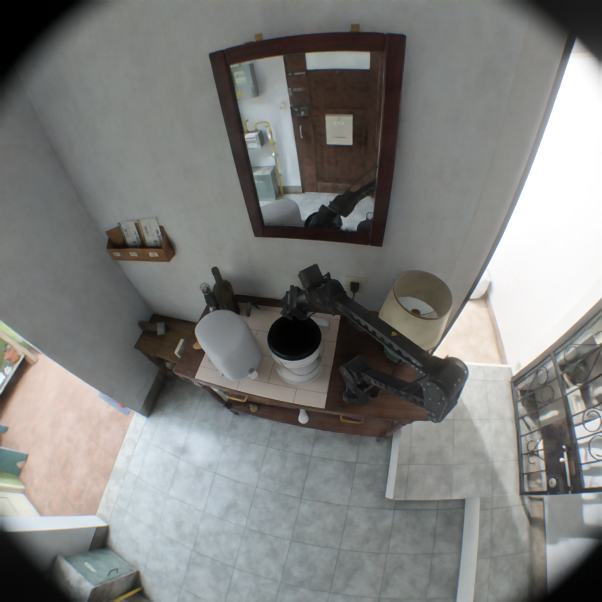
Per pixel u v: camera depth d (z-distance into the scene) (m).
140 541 0.912
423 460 1.138
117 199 0.843
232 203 0.799
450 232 0.698
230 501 1.177
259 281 1.095
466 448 1.131
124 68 0.409
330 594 0.762
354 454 1.368
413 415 0.791
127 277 1.327
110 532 0.908
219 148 0.637
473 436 1.170
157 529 0.991
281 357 0.761
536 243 1.292
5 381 1.421
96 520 0.909
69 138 0.593
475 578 0.604
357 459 1.344
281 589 0.792
